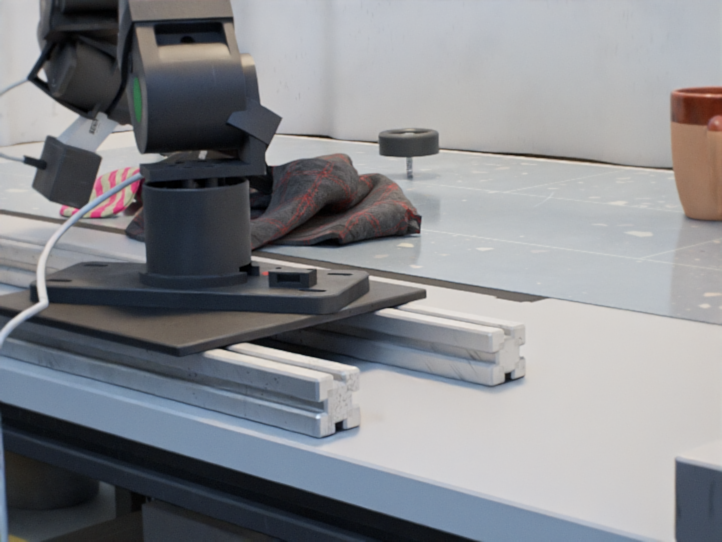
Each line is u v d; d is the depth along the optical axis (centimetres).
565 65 187.8
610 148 183.9
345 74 208.2
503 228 144.9
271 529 89.6
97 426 97.2
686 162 145.2
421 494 80.2
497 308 115.1
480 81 194.7
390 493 81.6
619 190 163.9
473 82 195.3
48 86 142.5
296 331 105.6
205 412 91.9
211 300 99.4
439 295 119.6
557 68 188.6
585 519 73.9
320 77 214.5
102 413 96.7
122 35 103.4
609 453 83.0
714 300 115.3
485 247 136.5
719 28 172.6
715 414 89.1
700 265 127.2
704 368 98.3
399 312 100.2
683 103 144.3
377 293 102.6
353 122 208.8
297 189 141.7
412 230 142.5
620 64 180.8
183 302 99.9
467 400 92.9
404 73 203.2
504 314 113.3
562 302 116.4
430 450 84.2
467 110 196.5
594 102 185.5
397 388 95.7
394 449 84.5
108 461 99.0
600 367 99.1
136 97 102.8
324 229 139.6
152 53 100.6
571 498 76.6
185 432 91.8
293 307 97.9
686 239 137.7
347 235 138.3
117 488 262.4
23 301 102.9
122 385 97.1
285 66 216.3
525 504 76.0
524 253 133.6
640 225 144.6
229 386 91.4
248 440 88.3
